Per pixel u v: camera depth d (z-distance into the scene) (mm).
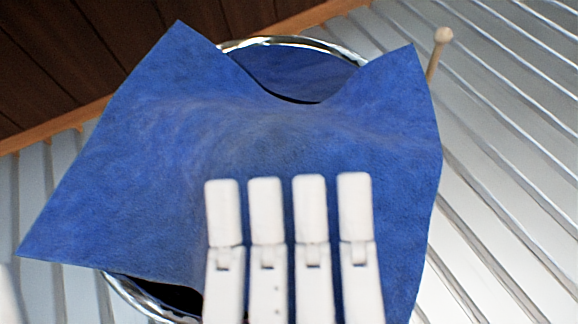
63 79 508
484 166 286
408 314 170
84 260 185
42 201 318
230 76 289
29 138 529
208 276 138
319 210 136
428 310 232
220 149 196
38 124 545
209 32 566
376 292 128
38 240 193
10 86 480
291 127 189
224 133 202
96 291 266
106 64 522
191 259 199
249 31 604
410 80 227
